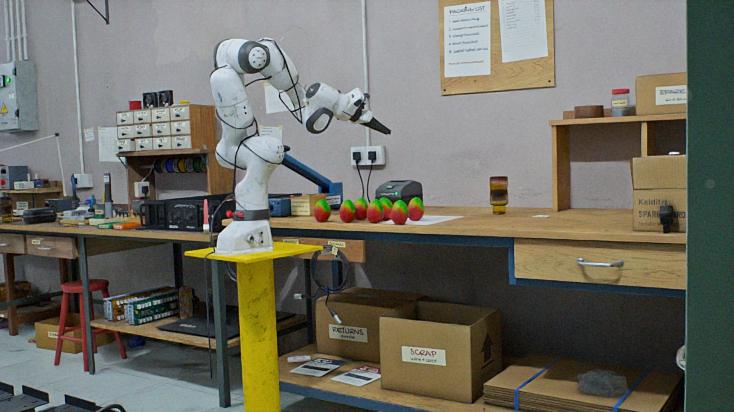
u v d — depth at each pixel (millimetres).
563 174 2749
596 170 2777
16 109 4761
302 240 2658
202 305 3915
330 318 3096
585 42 2757
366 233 2515
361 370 2867
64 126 4723
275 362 2404
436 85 3139
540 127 2890
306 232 2668
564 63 2811
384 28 3262
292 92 2522
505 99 2964
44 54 4785
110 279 4583
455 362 2470
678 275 1922
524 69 2895
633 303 2741
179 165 3903
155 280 4329
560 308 2909
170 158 3988
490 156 3024
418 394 2563
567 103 2818
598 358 2837
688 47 580
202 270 4086
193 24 3954
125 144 3911
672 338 2670
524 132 2930
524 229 2160
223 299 3054
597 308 2823
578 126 2802
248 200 2327
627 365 2774
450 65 3079
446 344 2483
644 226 1999
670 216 1925
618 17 2678
